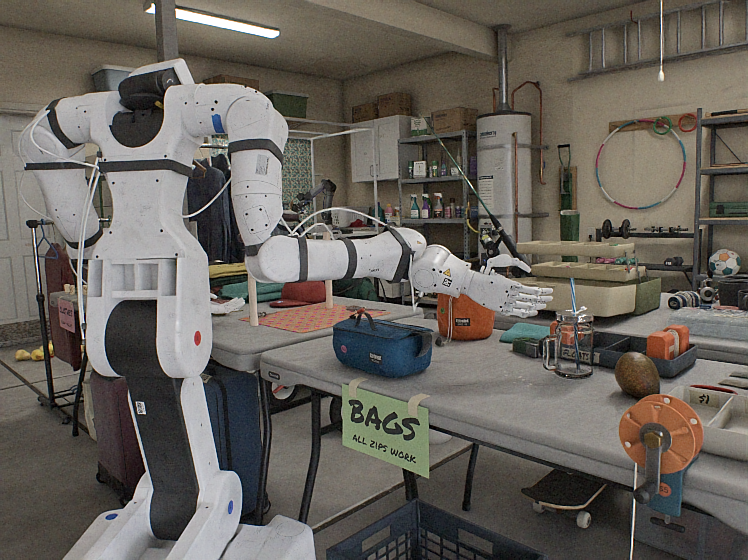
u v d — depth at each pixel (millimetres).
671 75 4499
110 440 2123
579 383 1100
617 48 4778
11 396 3484
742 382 1051
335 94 7185
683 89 4448
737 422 864
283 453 2557
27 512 2075
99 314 1059
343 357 1269
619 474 778
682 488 718
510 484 2195
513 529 1884
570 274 1798
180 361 1043
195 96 1056
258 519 1630
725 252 4119
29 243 4941
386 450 1110
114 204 1077
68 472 2409
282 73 6593
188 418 1138
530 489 1920
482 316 1477
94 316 1060
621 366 1011
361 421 1154
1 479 2349
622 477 775
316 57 6066
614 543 1775
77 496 2196
